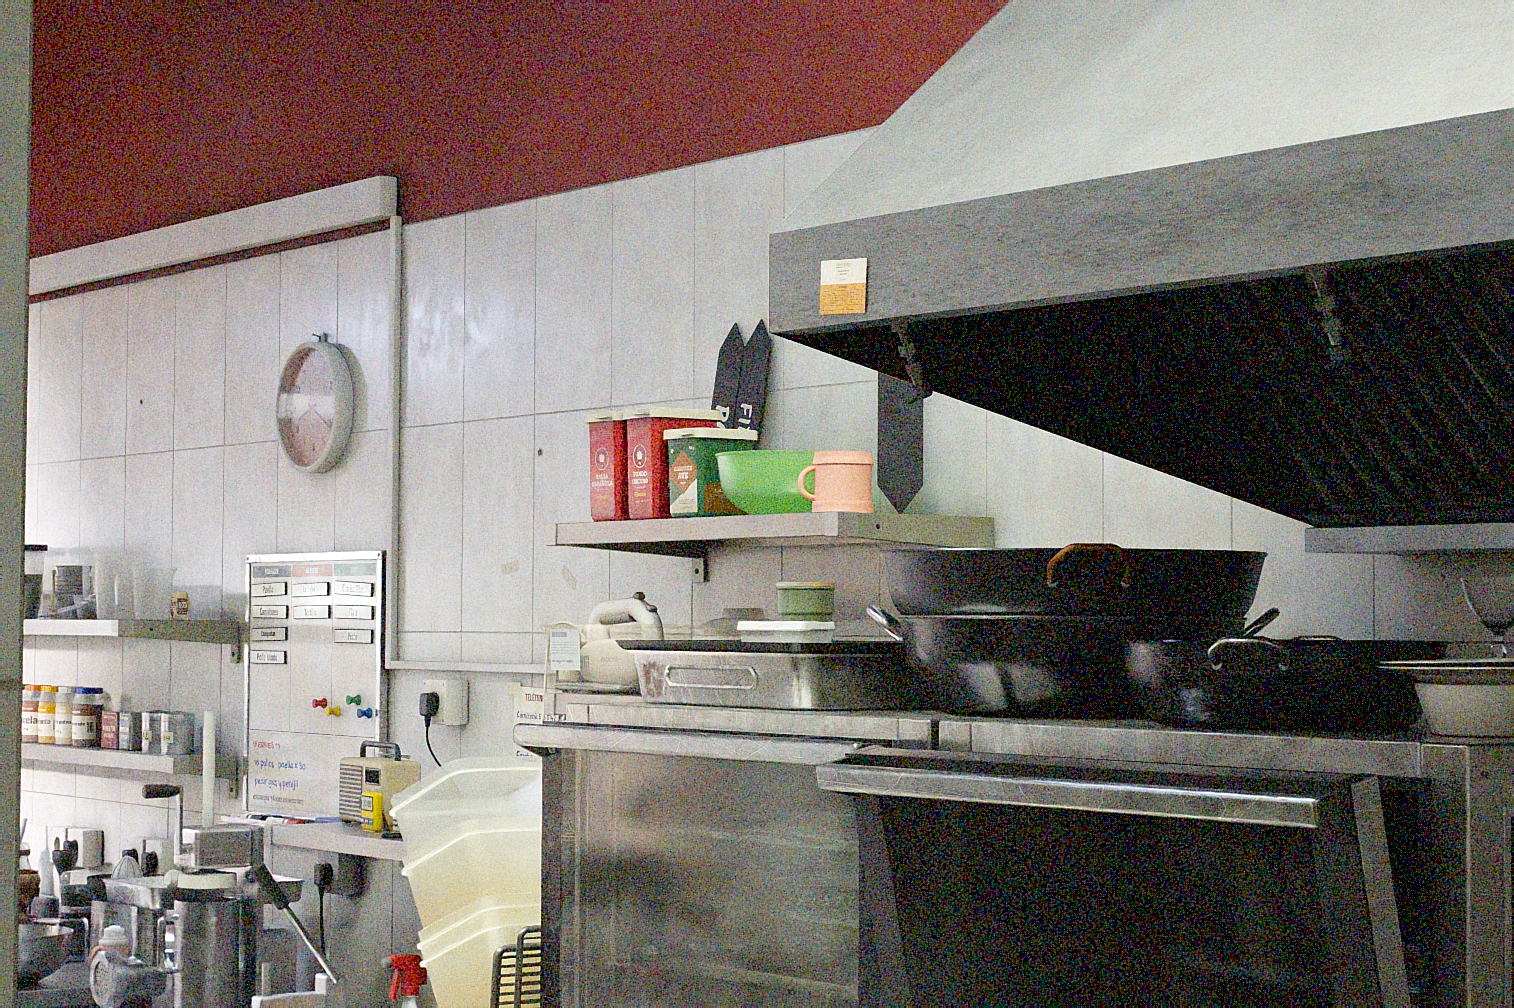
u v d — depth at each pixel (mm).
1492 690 2878
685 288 4990
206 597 6403
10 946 837
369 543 5834
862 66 4635
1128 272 2687
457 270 5595
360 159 5927
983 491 4360
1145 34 2989
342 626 5874
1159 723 3189
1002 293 2825
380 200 5765
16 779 840
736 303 4872
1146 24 3014
